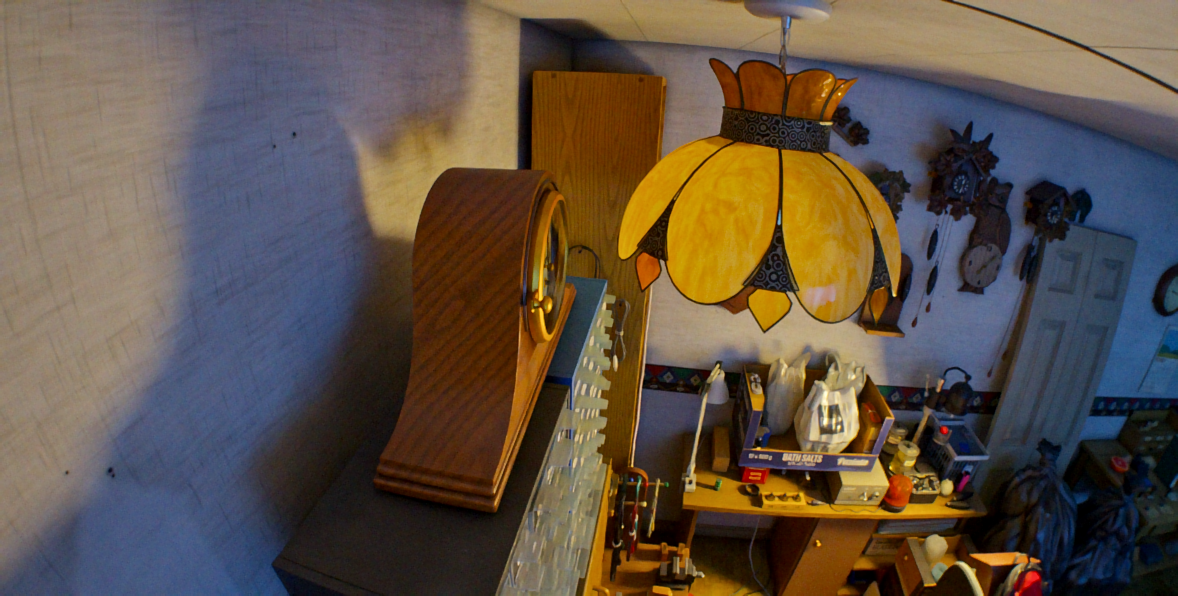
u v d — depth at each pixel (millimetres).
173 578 281
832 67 1480
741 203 561
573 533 733
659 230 629
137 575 246
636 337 1305
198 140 305
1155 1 186
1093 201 1433
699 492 1790
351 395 571
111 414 242
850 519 1735
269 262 411
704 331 1942
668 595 1382
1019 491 1514
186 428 314
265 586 395
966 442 1770
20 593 144
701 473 1886
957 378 1844
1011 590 1034
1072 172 1416
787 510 1692
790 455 1709
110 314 243
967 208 1570
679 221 602
